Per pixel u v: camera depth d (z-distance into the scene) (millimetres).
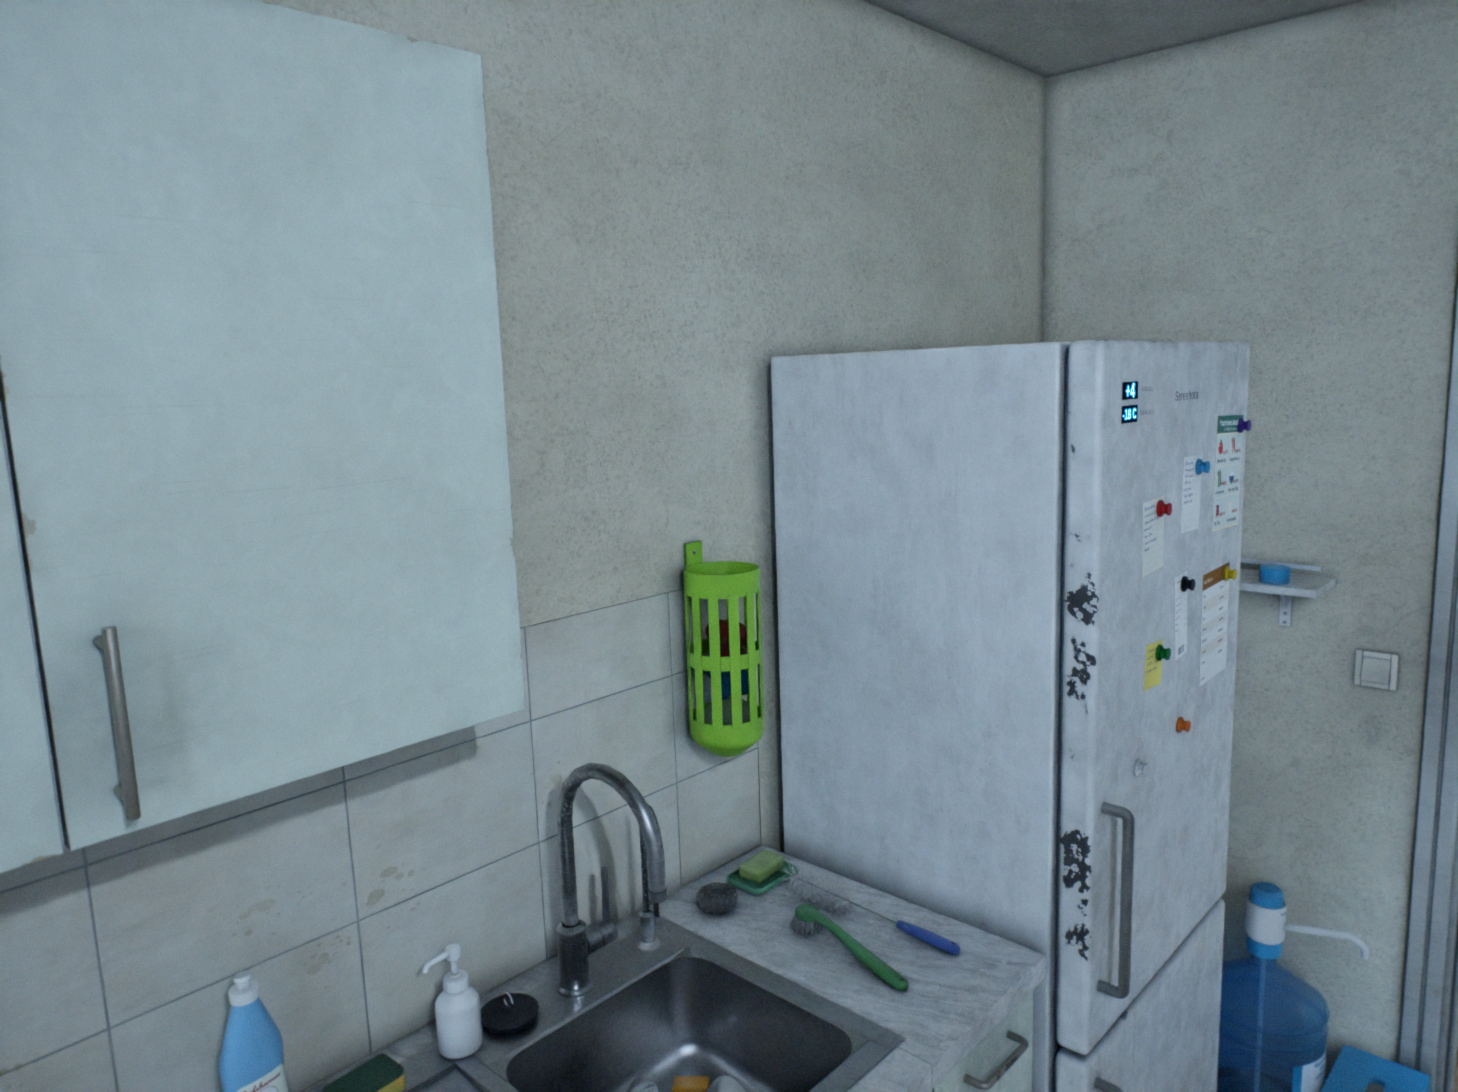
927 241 2241
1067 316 2625
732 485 1838
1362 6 2102
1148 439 1568
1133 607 1578
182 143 832
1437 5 2018
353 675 980
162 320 832
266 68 876
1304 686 2356
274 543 914
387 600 1000
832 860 1901
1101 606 1487
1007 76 2437
